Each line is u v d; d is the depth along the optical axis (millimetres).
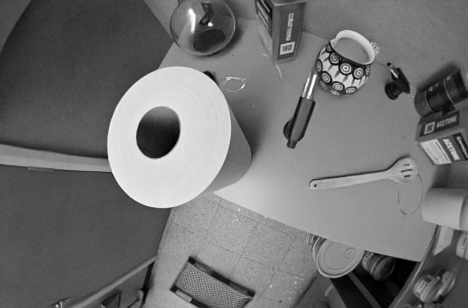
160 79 144
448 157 179
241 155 198
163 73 144
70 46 276
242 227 1197
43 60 220
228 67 384
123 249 814
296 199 322
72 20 237
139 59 531
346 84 256
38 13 135
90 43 328
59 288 348
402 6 130
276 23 238
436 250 259
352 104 319
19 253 199
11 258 158
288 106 347
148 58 569
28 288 183
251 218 1193
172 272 1251
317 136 328
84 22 274
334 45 222
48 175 335
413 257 227
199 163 127
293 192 325
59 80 291
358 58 271
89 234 544
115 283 759
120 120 148
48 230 340
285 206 325
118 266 791
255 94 363
